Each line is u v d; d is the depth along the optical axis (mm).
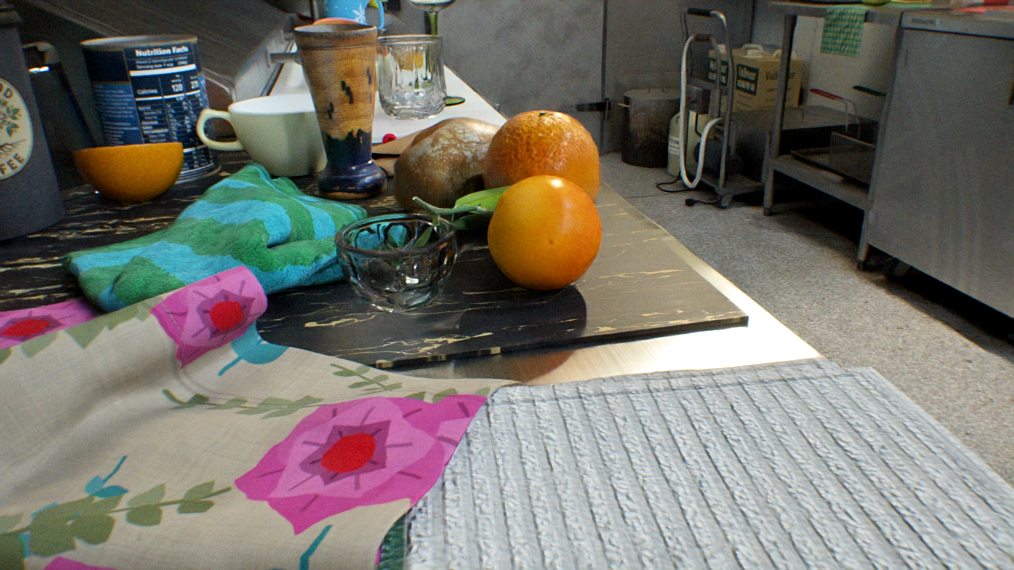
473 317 373
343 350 344
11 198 491
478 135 507
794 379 285
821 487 231
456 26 3938
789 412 266
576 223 369
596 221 381
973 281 2163
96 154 524
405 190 508
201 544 210
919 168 2322
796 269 2760
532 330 358
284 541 205
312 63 528
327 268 405
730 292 402
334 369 324
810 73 3918
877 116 3457
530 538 213
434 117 881
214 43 913
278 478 242
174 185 615
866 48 3480
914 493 224
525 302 388
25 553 214
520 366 334
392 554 210
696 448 250
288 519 214
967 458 238
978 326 2309
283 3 1955
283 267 371
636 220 516
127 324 280
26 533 219
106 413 283
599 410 269
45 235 505
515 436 256
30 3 669
